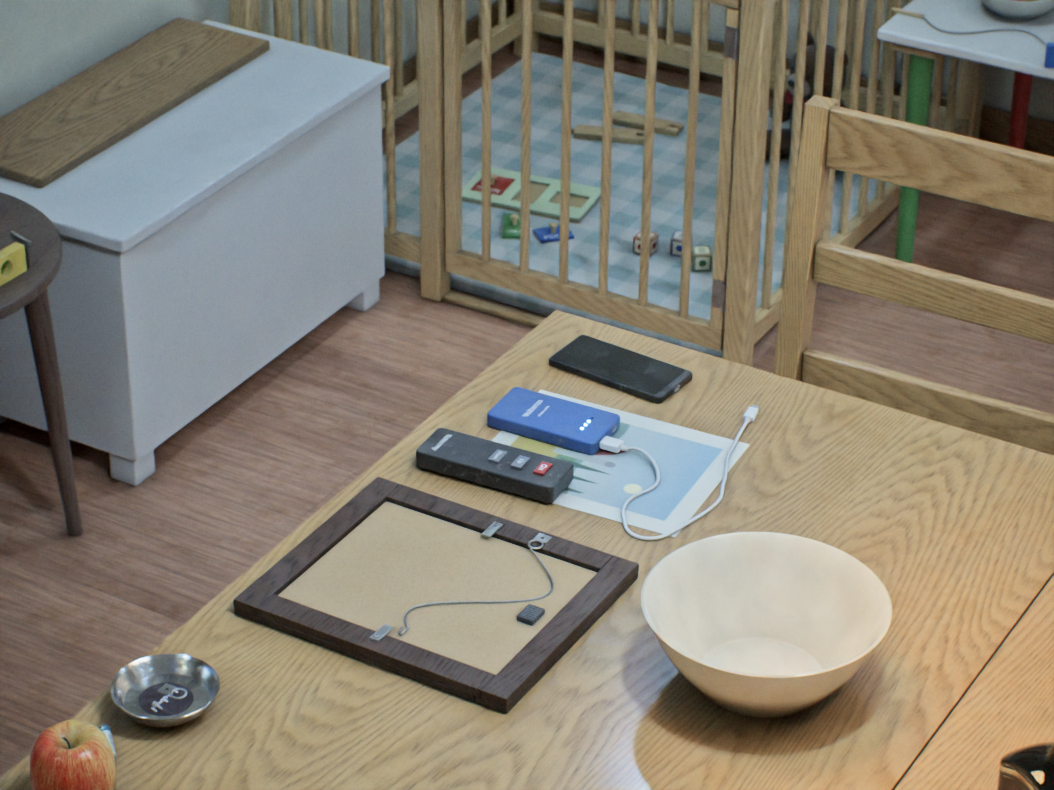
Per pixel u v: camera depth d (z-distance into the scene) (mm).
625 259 4829
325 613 2636
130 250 4046
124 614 3959
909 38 4508
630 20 5590
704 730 2515
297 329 4525
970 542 2781
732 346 4468
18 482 4255
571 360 3067
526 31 4414
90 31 4496
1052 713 2541
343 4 5153
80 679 3826
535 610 2641
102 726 2496
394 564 2715
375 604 2657
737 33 4197
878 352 4618
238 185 4252
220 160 4229
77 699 3788
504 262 4669
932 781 2455
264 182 4315
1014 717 2535
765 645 2617
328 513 2816
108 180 4167
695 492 2855
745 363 4480
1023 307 3159
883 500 2846
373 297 4734
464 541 2751
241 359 4398
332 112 4413
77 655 3874
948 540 2783
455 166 4610
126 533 4137
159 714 2512
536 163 5151
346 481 4265
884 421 2979
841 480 2877
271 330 4454
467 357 4593
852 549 2768
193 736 2502
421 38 4513
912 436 2953
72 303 4127
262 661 2600
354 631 2611
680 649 2470
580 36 5546
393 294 4776
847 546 2773
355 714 2531
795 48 5419
